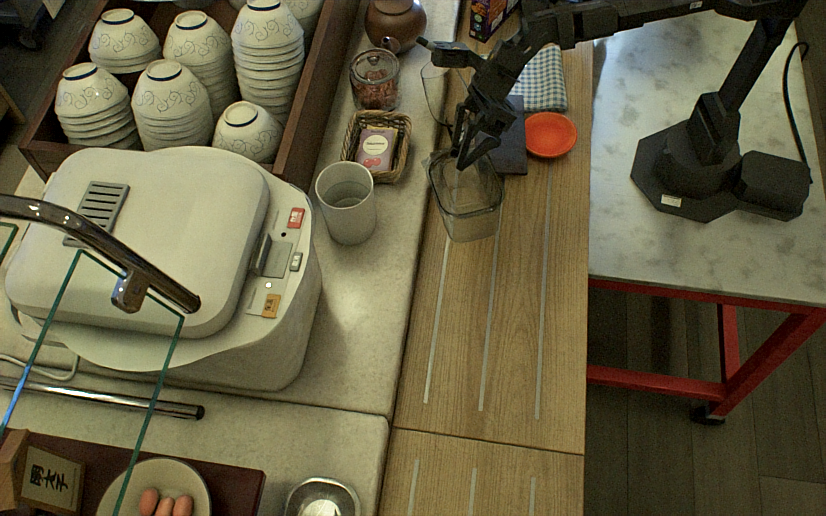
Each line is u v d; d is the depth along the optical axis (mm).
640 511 1629
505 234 1167
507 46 959
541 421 1000
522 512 938
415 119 1244
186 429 969
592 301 1916
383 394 981
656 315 1885
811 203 1260
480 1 1325
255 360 869
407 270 1083
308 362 1012
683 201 1265
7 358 1032
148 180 868
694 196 1261
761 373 1417
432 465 976
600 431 1731
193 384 1004
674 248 1225
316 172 1192
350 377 996
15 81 2479
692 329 1859
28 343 1050
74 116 1073
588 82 1335
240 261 826
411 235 1116
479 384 1033
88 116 1078
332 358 1013
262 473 860
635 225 1254
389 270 1084
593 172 1319
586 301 1095
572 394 1019
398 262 1091
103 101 1080
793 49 1450
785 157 1316
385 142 1179
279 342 869
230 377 935
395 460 982
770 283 1181
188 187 859
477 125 966
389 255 1099
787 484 1640
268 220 898
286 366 927
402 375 1046
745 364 1462
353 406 975
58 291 802
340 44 1282
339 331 1035
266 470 935
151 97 1036
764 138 1341
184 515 812
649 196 1274
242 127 1054
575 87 1330
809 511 1606
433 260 1147
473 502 947
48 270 810
